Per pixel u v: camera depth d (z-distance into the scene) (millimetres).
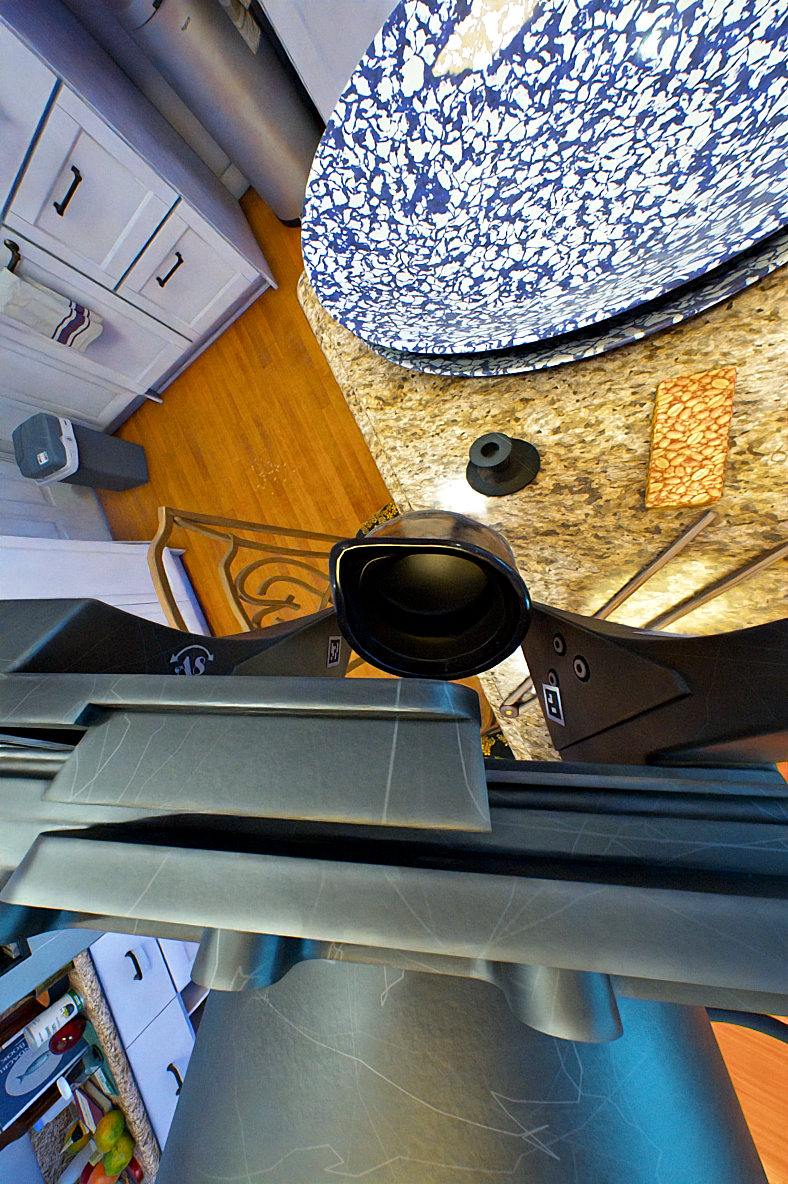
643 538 285
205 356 1705
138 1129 1010
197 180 1236
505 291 289
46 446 1631
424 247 310
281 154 1153
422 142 283
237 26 863
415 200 300
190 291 1370
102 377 1634
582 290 257
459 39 249
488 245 290
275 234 1438
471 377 327
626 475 284
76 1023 1031
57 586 1405
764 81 207
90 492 2288
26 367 1525
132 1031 1083
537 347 280
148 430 1979
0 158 923
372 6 846
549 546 317
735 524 259
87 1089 1103
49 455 1643
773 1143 198
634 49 232
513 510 326
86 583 1493
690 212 230
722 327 248
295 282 1426
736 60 213
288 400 1520
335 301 299
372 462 1379
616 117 245
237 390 1642
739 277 214
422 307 303
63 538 2059
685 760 61
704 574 270
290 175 1210
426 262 311
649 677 58
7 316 1234
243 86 998
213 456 1773
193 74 961
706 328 252
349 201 297
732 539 261
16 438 1750
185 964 1245
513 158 275
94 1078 1108
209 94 1001
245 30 867
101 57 1033
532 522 320
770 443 245
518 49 248
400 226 306
